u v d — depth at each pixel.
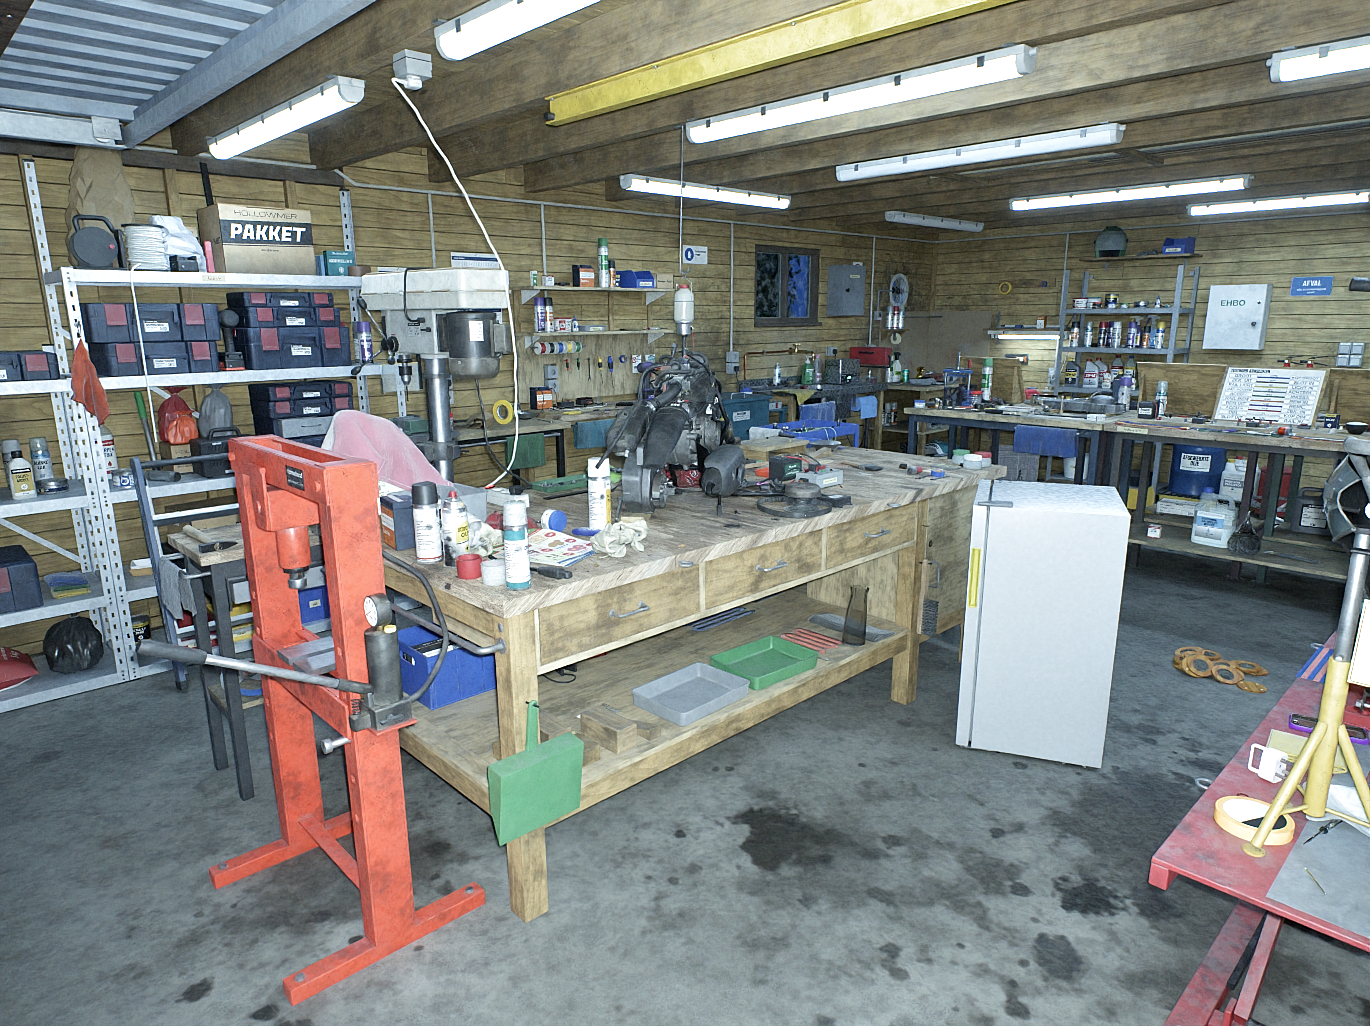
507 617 1.872
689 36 2.288
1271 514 4.570
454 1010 1.836
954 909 2.136
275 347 3.703
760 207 5.958
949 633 3.835
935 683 3.440
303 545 2.047
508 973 1.939
